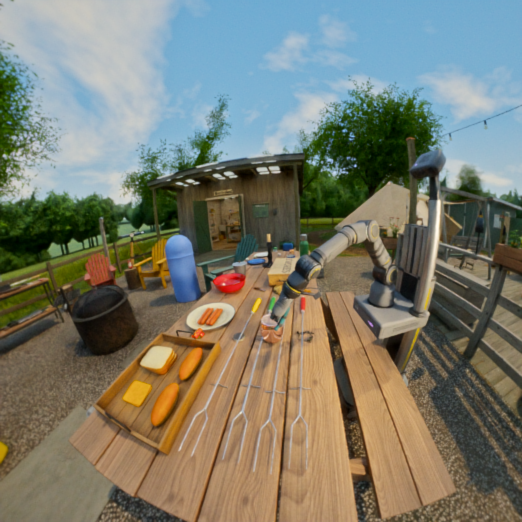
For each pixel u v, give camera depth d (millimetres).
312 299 976
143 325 1691
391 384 659
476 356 983
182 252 2249
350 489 148
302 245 1573
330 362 524
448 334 1397
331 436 279
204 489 132
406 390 602
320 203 42345
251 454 233
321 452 241
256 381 452
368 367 794
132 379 346
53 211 10073
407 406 519
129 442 163
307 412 351
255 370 496
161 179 4349
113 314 1181
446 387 837
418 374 1049
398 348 860
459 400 683
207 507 99
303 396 401
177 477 137
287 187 5856
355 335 1070
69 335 1024
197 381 392
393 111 7684
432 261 580
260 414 344
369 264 4068
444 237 2532
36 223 7879
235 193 5937
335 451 240
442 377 938
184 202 6024
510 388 517
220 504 110
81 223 15358
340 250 555
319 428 303
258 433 290
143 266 4562
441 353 1186
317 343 622
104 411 181
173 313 2060
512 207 4993
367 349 929
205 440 246
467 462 285
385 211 6900
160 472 132
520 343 518
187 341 566
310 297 1000
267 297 1014
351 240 572
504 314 1352
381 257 683
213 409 339
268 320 677
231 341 631
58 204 10924
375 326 663
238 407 358
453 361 1047
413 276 763
